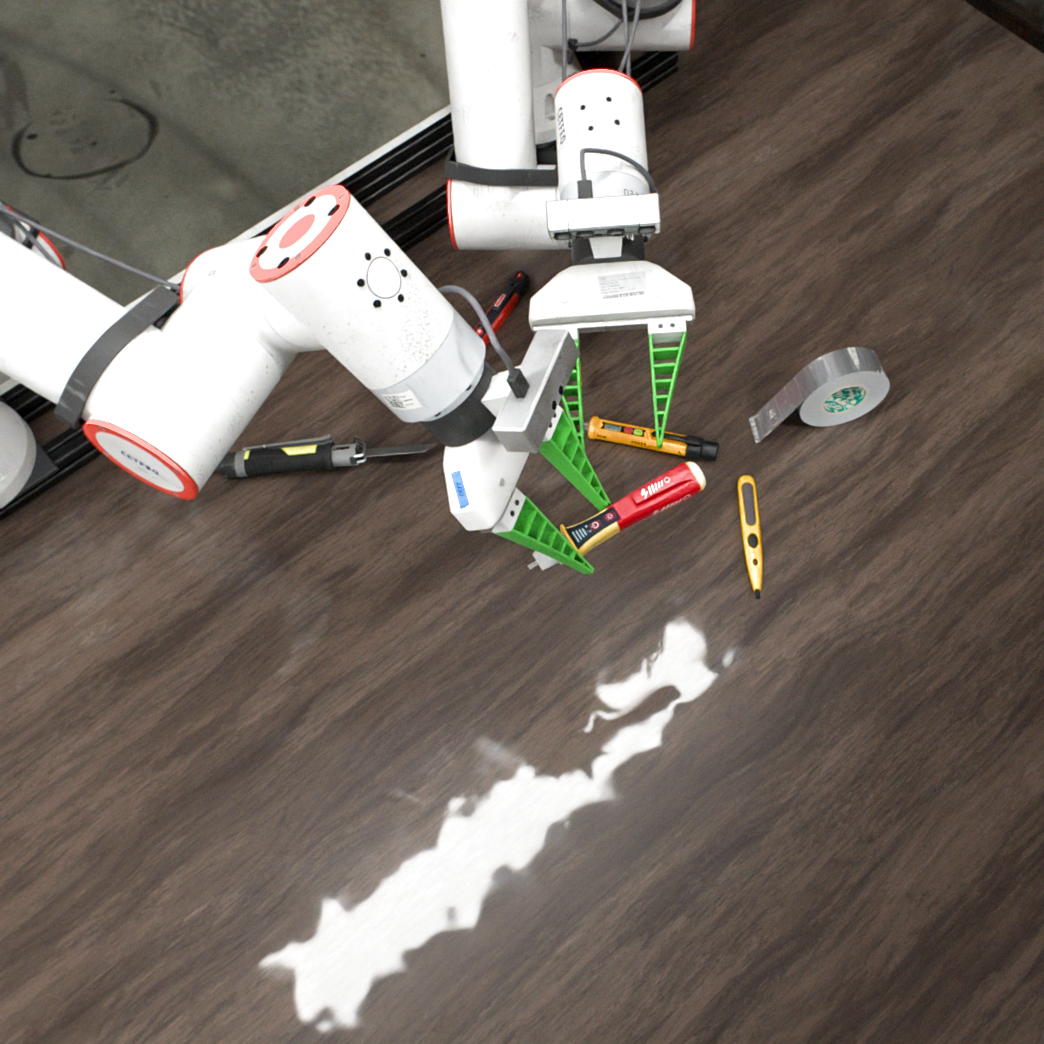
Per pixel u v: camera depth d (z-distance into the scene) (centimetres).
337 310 68.0
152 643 114.0
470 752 109.3
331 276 66.6
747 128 144.8
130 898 103.2
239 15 258.0
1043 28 249.6
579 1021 99.0
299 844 105.4
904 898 103.7
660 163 142.1
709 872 104.6
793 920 102.8
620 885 104.0
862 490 122.1
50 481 120.7
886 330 131.2
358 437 124.5
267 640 114.2
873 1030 98.8
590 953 101.4
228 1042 98.1
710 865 104.8
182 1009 99.2
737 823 106.5
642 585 117.1
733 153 143.0
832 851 105.4
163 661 113.1
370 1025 98.7
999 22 256.9
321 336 70.1
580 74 96.9
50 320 68.6
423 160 140.5
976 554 118.8
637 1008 99.5
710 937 102.1
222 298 73.1
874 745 109.9
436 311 71.9
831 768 108.8
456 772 108.5
